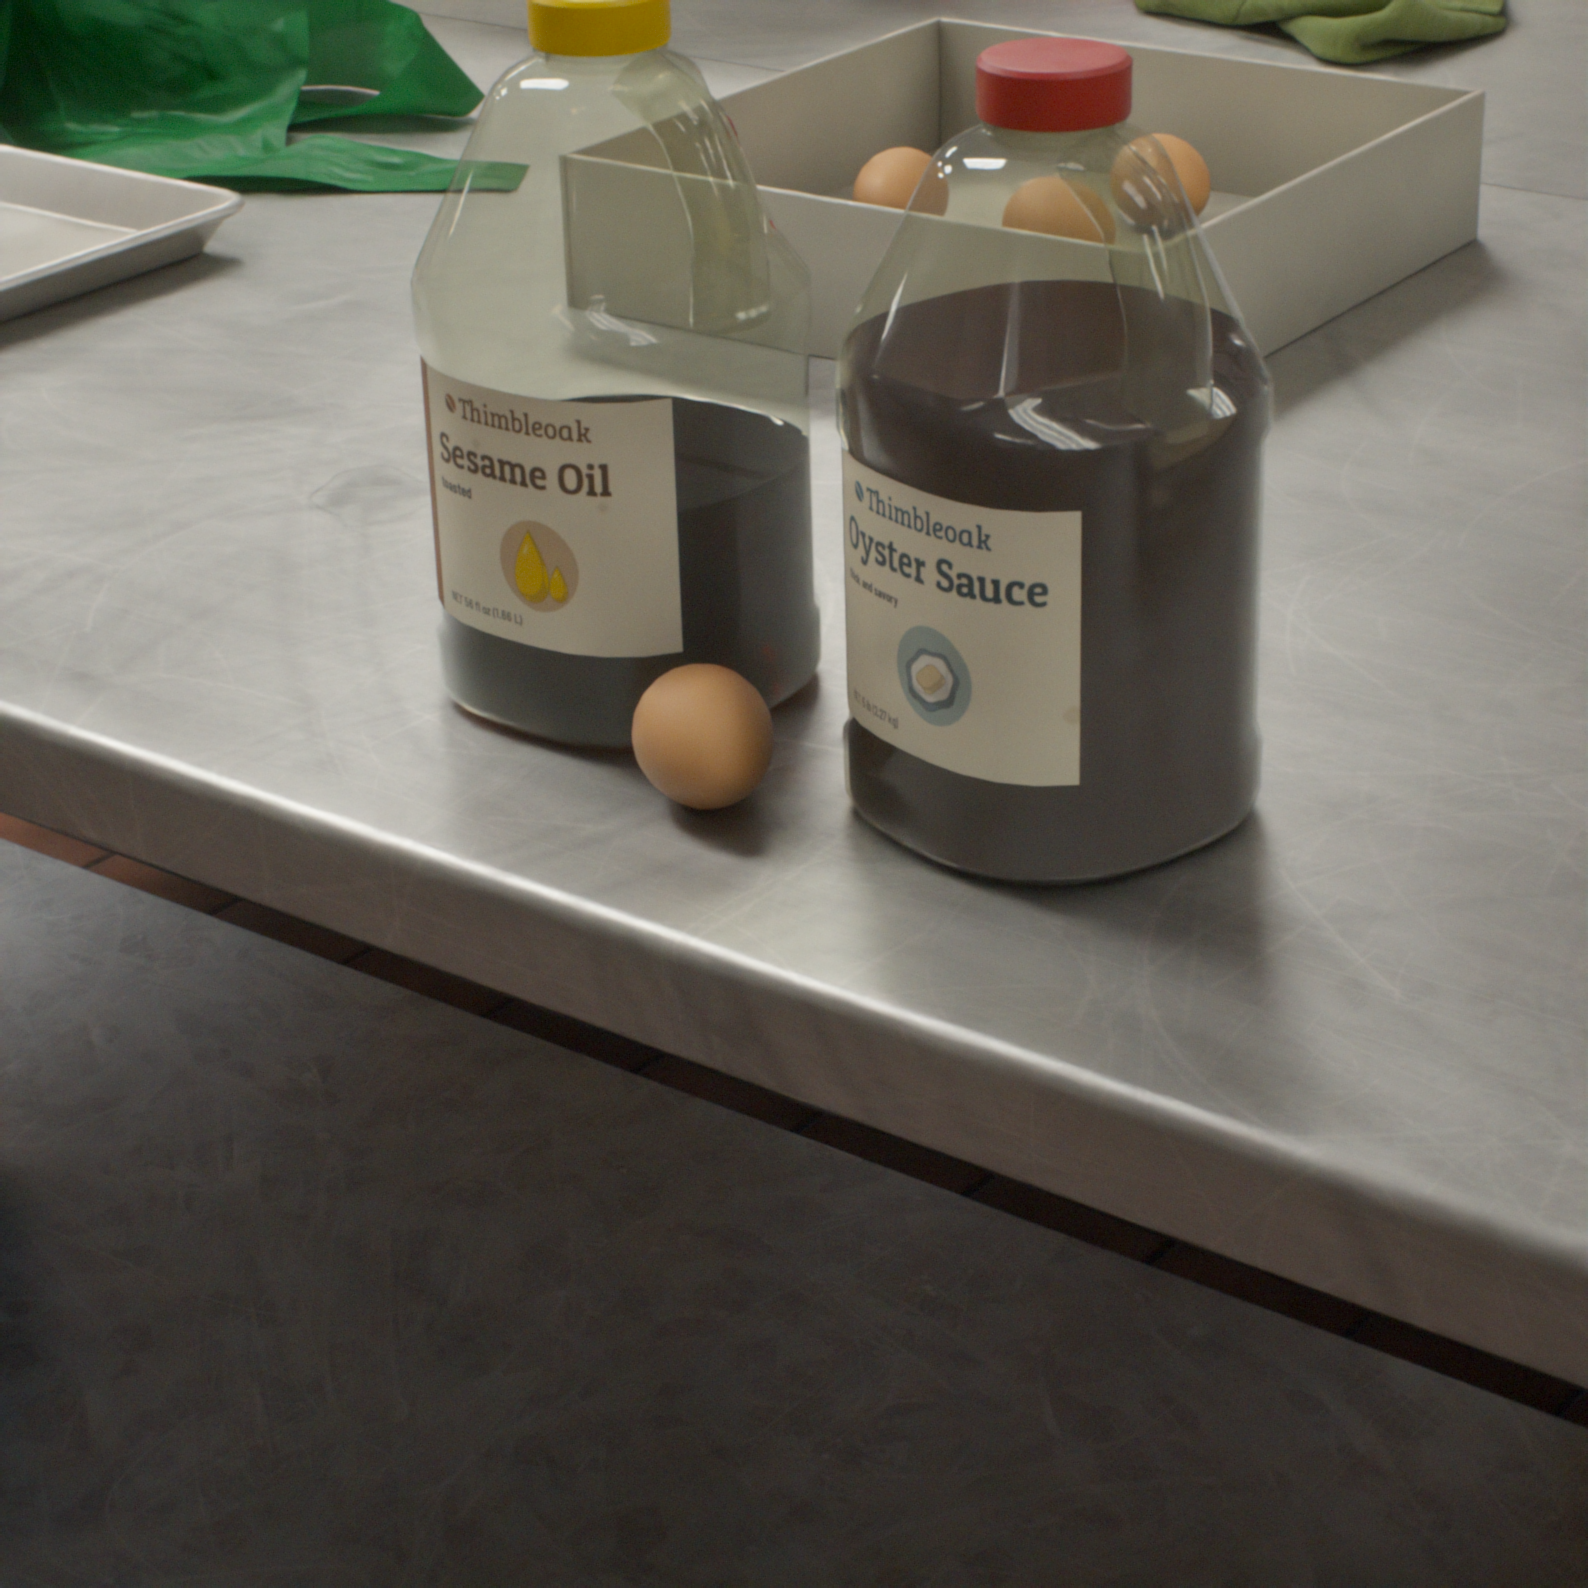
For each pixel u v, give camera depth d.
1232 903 1.036
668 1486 1.881
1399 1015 0.973
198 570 1.299
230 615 1.259
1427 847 1.066
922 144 1.778
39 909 2.516
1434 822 1.081
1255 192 1.693
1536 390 1.442
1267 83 1.668
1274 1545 1.821
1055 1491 1.868
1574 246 1.622
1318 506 1.329
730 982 1.015
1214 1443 1.902
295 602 1.268
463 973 1.087
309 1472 1.900
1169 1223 0.943
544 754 1.144
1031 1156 0.966
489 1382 1.972
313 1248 2.102
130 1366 1.995
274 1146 2.210
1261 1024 0.970
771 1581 1.805
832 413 1.439
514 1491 1.880
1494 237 1.639
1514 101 1.861
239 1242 2.110
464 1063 2.299
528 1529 1.850
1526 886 1.041
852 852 1.073
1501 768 1.115
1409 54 1.960
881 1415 1.934
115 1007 2.380
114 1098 2.270
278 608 1.264
